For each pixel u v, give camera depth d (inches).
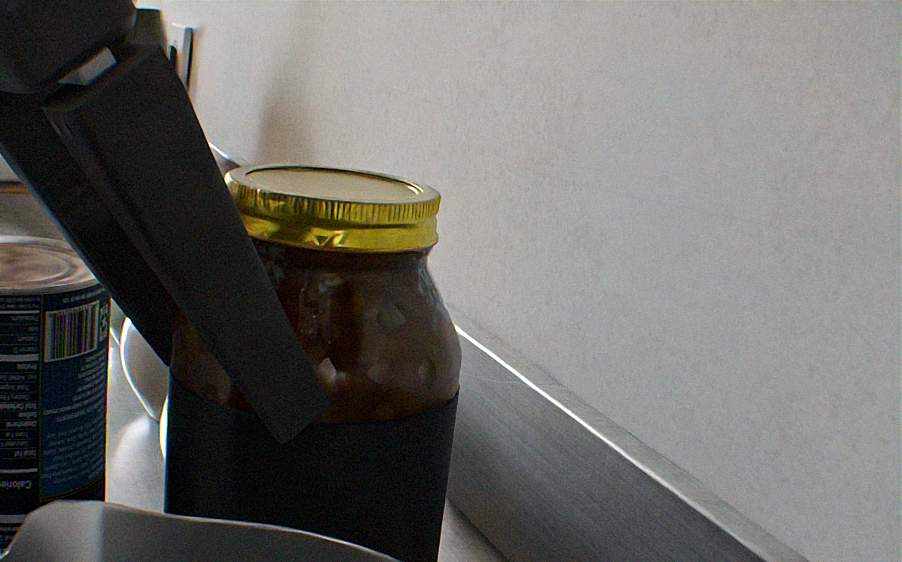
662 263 17.42
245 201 14.55
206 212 11.96
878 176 13.38
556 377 20.24
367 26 28.36
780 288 15.05
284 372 13.64
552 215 20.32
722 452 16.16
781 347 15.04
